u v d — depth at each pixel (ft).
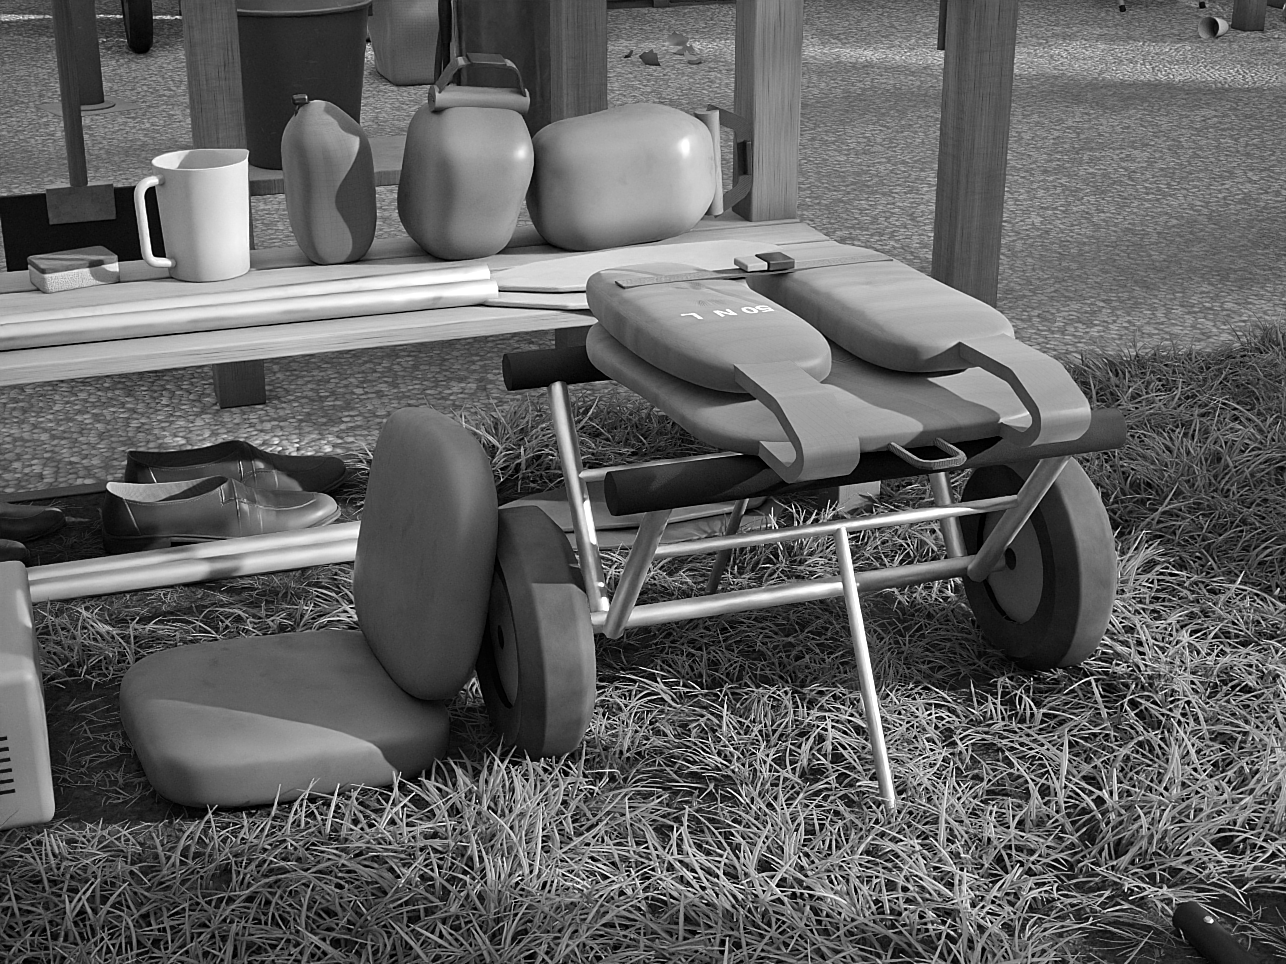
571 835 5.440
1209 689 6.321
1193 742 5.875
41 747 5.434
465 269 7.034
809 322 5.928
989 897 5.159
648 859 5.352
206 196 7.114
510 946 4.922
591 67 8.961
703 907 4.947
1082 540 6.054
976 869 5.375
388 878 5.150
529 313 6.889
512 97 7.334
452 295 6.900
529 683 5.542
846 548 5.718
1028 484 5.829
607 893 4.977
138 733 5.689
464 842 5.463
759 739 5.964
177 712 5.694
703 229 8.046
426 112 7.304
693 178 7.662
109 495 7.321
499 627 6.110
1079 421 5.241
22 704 5.354
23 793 5.457
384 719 5.742
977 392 5.498
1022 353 5.417
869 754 5.914
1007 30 8.962
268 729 5.621
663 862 5.373
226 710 5.707
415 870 5.154
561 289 7.004
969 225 9.290
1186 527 7.491
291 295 6.829
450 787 5.658
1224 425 8.574
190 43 8.307
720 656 6.453
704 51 18.746
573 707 5.583
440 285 6.903
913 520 5.804
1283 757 5.726
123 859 5.347
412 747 5.734
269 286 6.831
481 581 5.623
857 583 6.209
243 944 4.894
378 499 6.066
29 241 9.121
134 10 18.153
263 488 7.858
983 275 9.424
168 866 5.327
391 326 6.738
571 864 5.216
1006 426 5.343
